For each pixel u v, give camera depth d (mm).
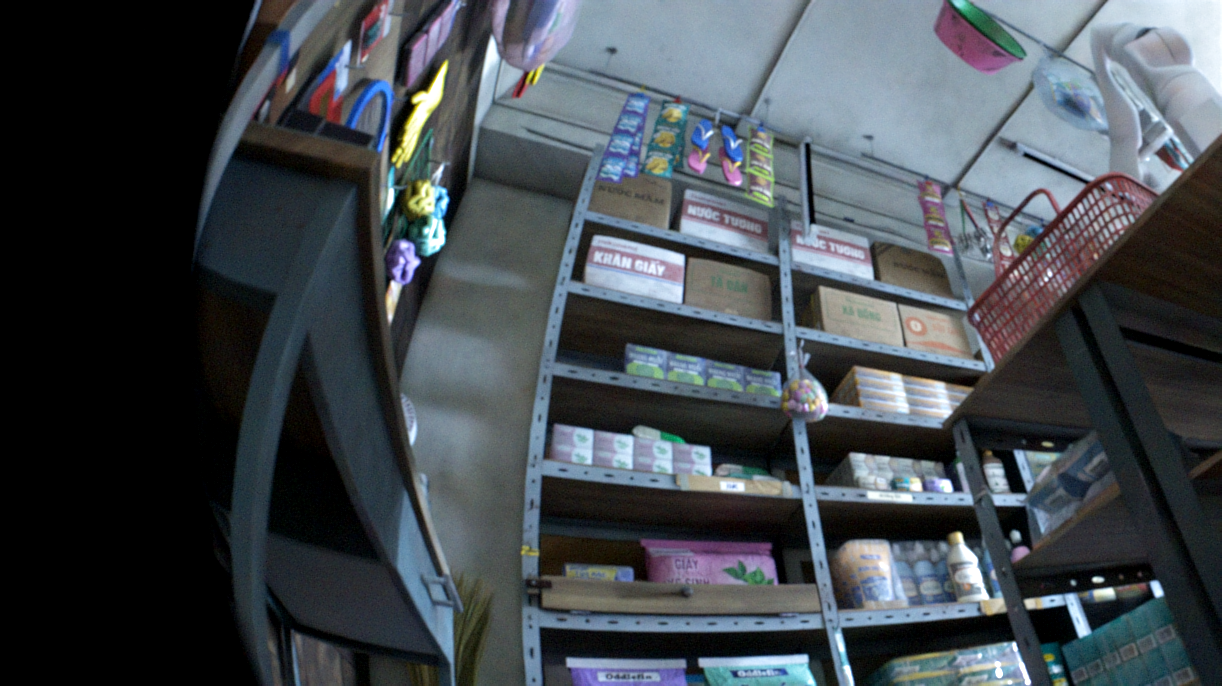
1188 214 878
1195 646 703
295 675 292
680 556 1477
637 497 1464
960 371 2606
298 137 175
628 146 1725
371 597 396
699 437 1842
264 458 120
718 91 2268
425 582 476
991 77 2748
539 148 1802
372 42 488
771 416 1900
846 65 2430
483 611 1053
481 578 1152
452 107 1212
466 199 1656
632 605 1166
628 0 1797
